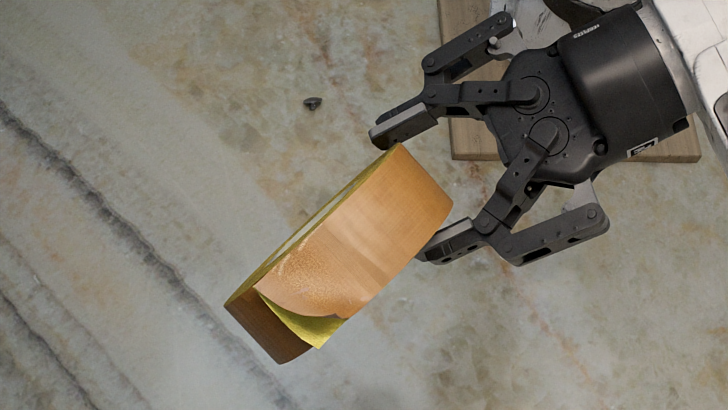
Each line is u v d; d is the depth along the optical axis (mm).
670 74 433
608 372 855
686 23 416
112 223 894
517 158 466
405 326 865
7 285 857
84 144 931
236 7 1020
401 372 845
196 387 827
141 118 949
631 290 895
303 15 1020
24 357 827
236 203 912
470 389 841
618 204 937
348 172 934
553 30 910
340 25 1016
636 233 923
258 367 839
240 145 941
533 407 837
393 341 858
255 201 914
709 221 935
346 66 992
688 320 884
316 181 928
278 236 899
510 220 486
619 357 863
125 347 839
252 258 887
